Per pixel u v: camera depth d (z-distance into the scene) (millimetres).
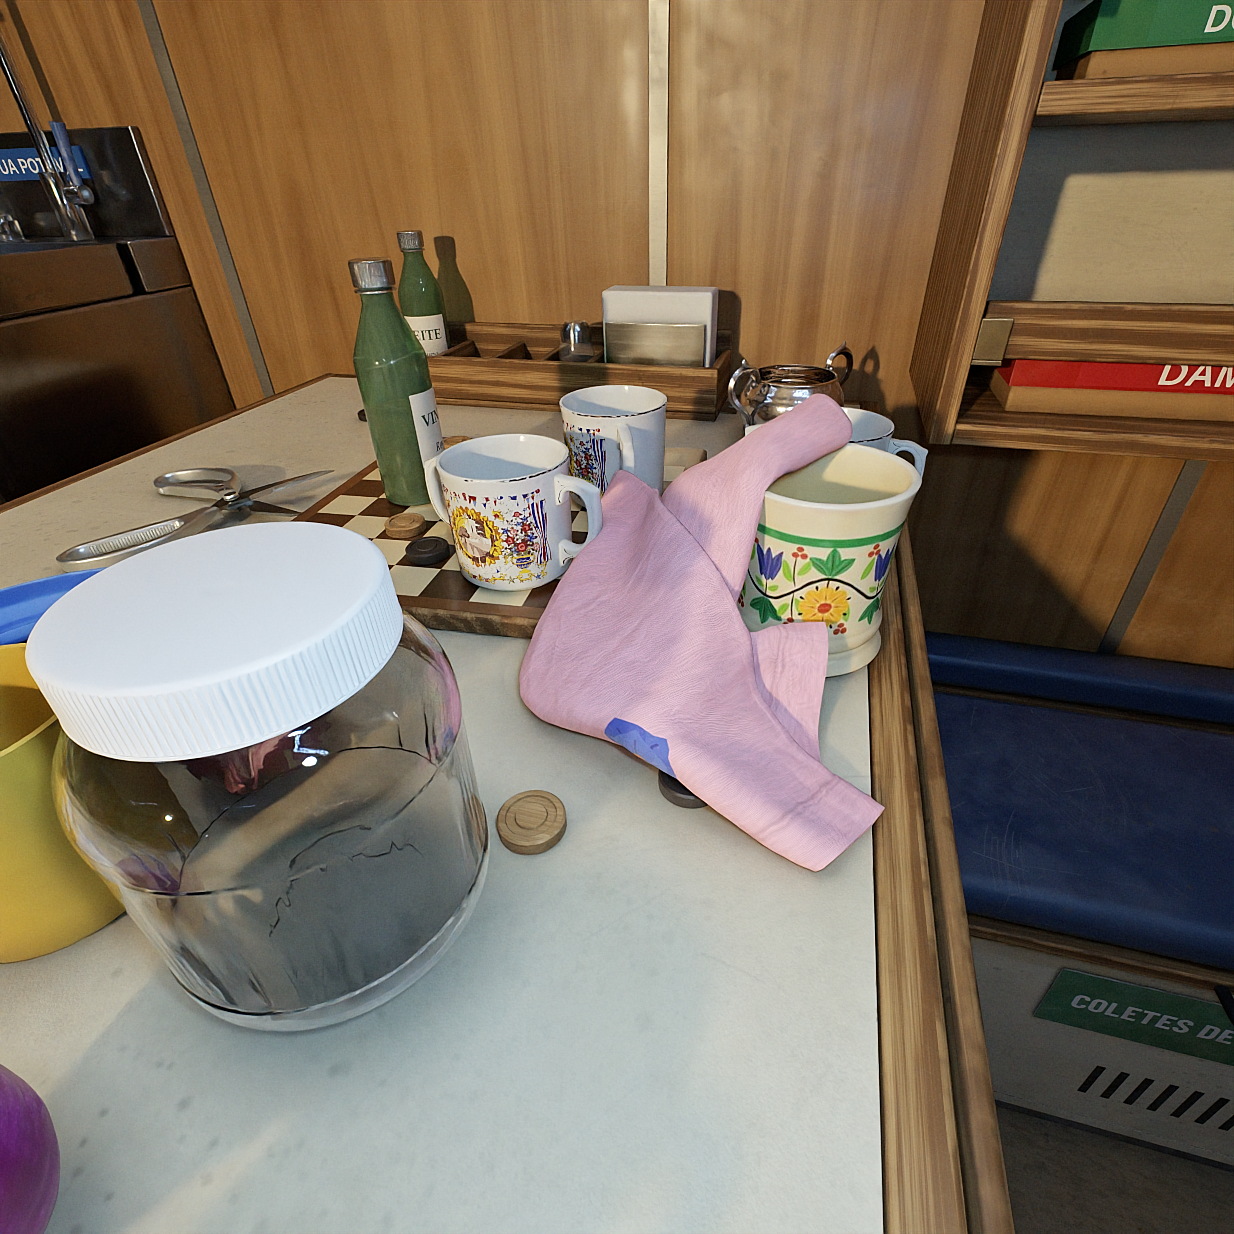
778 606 345
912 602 431
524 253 796
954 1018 223
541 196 757
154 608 170
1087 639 866
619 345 731
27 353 754
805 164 675
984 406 584
